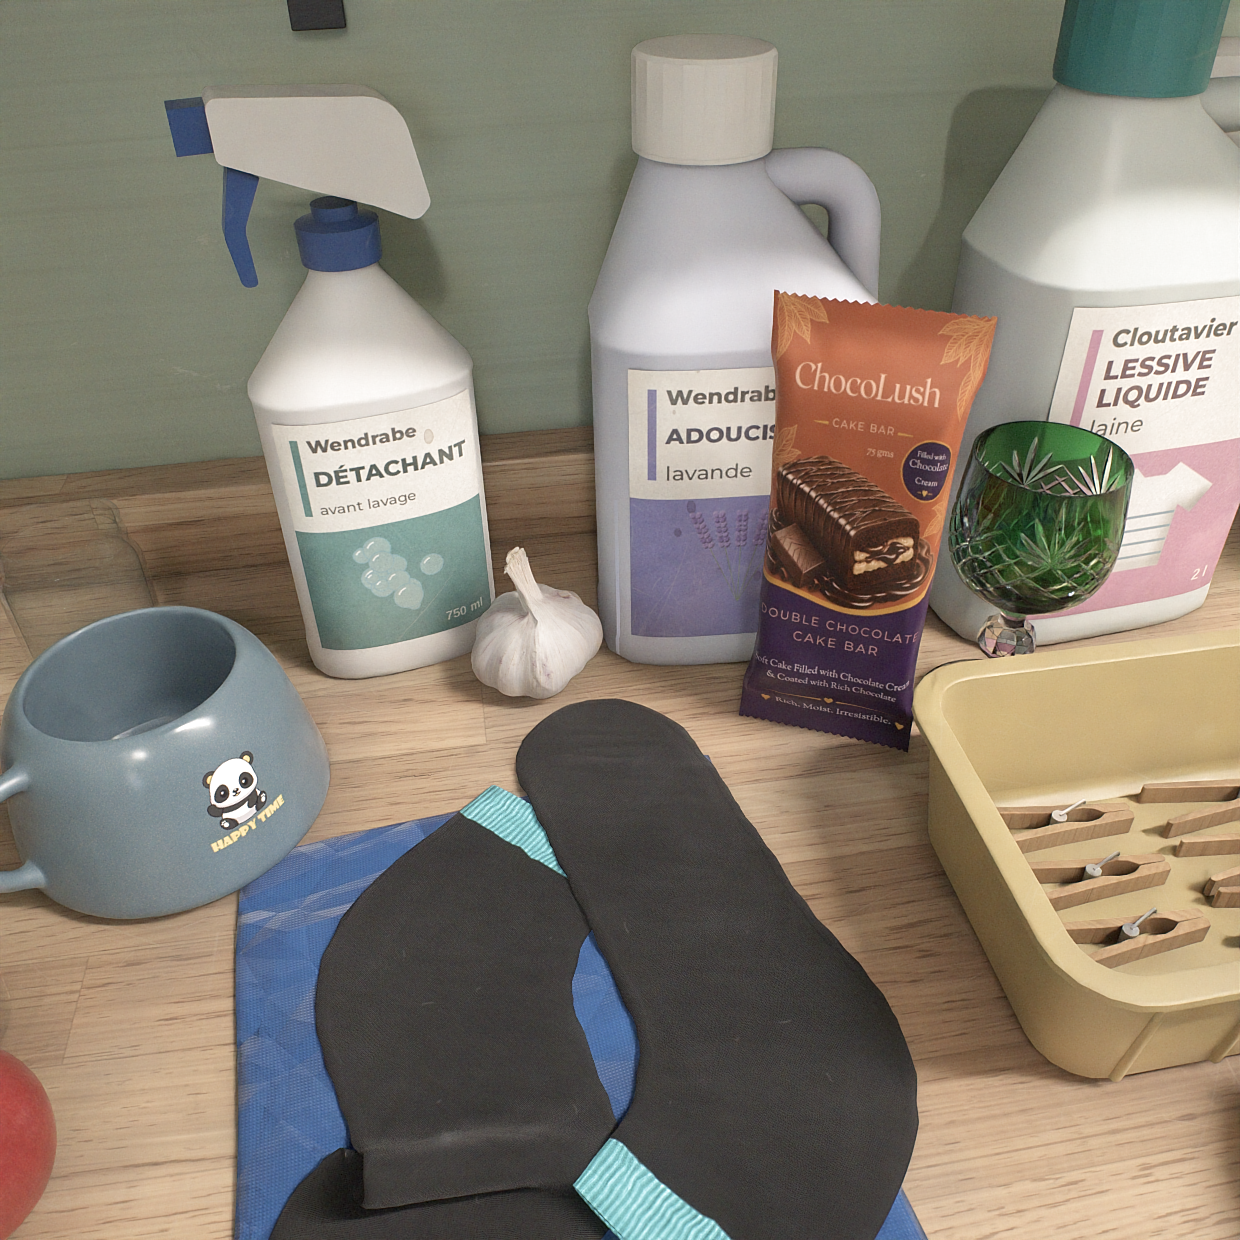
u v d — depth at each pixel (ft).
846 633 1.470
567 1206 1.067
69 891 1.331
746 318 1.406
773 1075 1.181
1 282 1.755
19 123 1.620
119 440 1.947
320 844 1.457
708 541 1.600
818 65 1.751
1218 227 1.396
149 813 1.283
